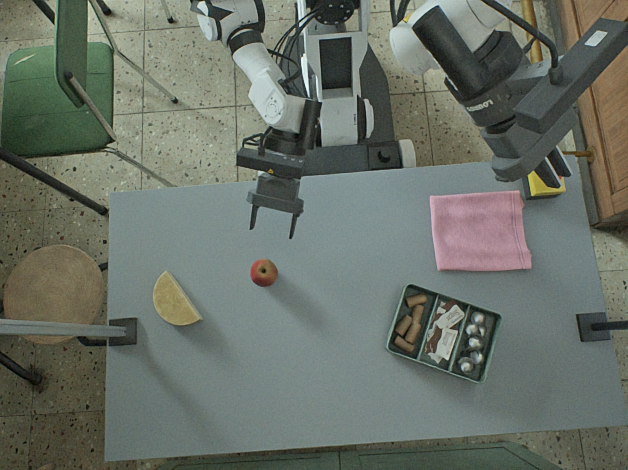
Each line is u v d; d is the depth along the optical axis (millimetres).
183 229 1114
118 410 1032
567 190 1099
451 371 1018
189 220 1118
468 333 1015
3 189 1956
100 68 1553
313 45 1183
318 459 1531
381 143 1734
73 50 1227
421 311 1025
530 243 1076
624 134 1559
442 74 1993
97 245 1890
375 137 1763
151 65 2053
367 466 1412
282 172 857
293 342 1049
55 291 1398
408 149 1719
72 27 1229
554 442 1674
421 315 1026
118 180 1946
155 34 2086
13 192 1952
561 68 432
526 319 1041
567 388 1007
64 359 1799
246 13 977
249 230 1107
